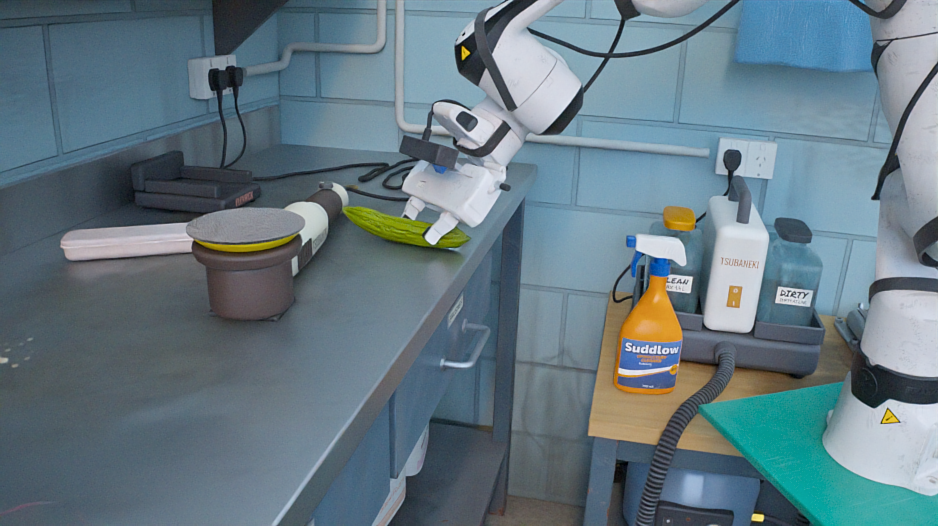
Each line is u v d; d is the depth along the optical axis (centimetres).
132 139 118.5
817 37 127.1
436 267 94.2
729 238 120.5
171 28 124.6
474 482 159.8
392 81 160.0
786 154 146.8
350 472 64.6
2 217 91.2
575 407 177.5
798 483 82.7
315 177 137.0
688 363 131.8
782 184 149.0
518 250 157.4
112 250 91.7
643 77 148.1
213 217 78.1
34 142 97.5
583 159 156.6
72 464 52.0
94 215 108.9
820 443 90.7
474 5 150.6
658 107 149.4
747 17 128.3
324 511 59.2
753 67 142.6
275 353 70.3
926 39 67.7
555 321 170.9
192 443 55.6
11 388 61.4
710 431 110.7
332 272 91.2
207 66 131.2
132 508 47.9
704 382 125.2
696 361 129.9
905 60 69.9
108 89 111.1
